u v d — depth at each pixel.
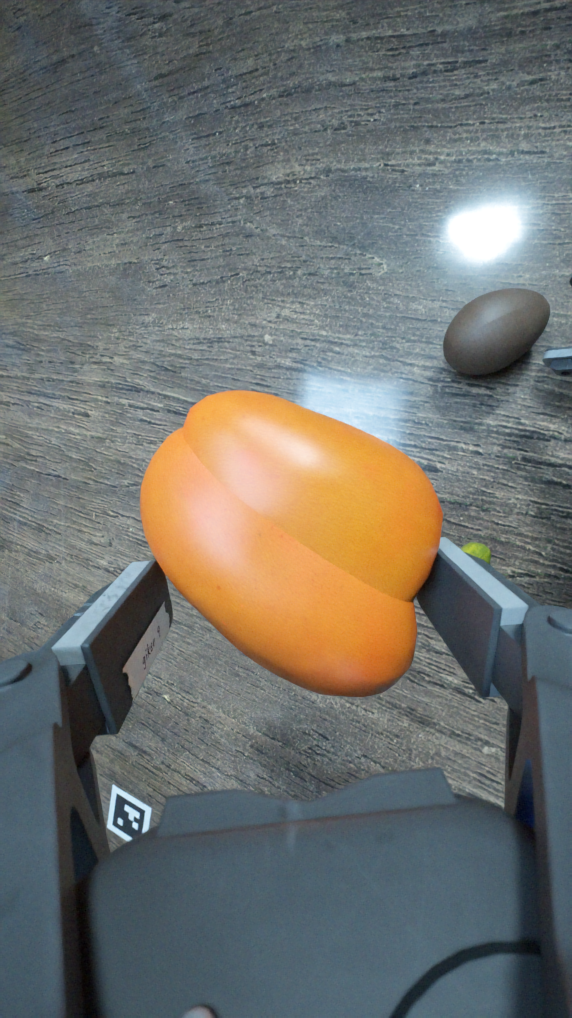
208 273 0.384
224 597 0.075
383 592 0.077
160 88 0.393
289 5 0.339
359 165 0.325
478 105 0.291
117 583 0.081
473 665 0.072
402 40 0.307
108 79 0.416
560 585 0.288
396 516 0.074
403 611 0.079
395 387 0.324
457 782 0.324
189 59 0.379
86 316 0.447
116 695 0.068
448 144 0.300
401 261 0.317
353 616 0.073
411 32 0.305
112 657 0.067
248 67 0.357
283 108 0.347
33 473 0.495
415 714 0.333
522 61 0.279
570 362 0.222
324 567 0.074
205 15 0.370
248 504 0.074
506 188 0.287
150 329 0.414
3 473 0.517
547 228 0.279
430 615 0.094
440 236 0.305
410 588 0.079
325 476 0.072
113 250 0.427
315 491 0.071
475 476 0.306
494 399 0.298
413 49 0.305
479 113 0.291
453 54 0.295
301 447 0.073
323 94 0.333
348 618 0.072
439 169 0.303
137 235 0.414
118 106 0.413
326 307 0.342
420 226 0.310
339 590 0.073
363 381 0.334
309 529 0.073
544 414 0.286
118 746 0.467
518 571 0.298
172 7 0.382
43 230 0.465
